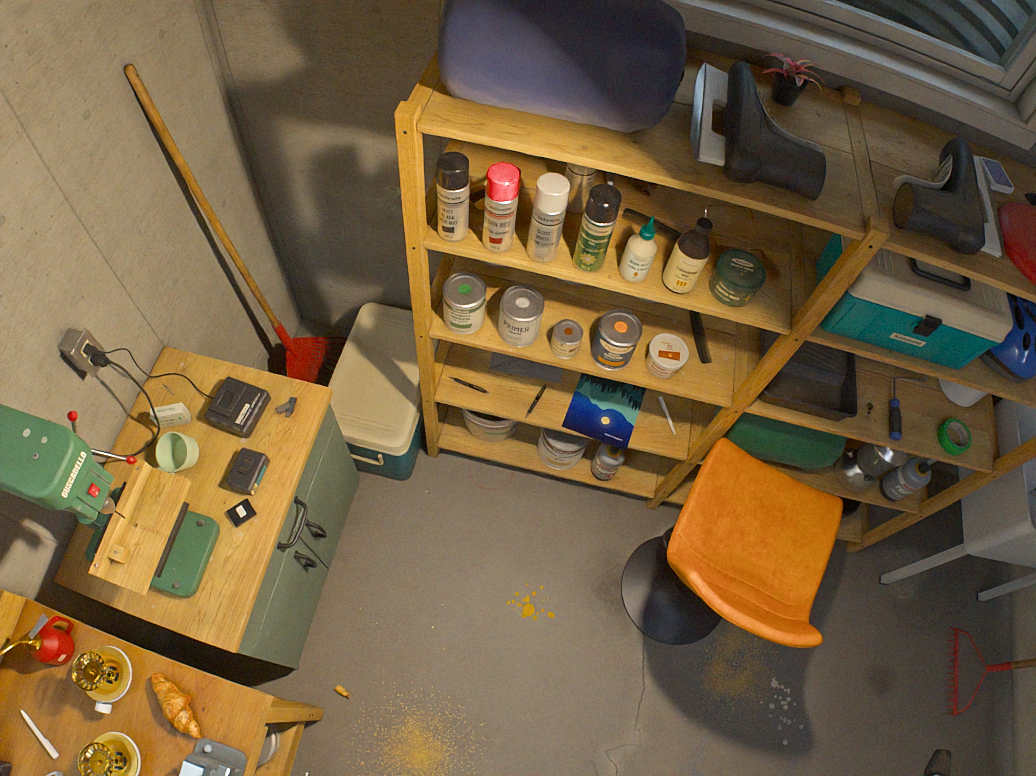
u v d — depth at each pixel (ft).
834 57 3.855
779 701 6.832
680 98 3.812
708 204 4.828
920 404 5.515
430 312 5.329
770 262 4.597
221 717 3.842
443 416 7.841
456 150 4.896
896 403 5.385
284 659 5.882
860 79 3.933
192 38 4.595
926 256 3.379
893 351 4.310
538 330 5.402
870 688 6.927
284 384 5.414
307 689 6.569
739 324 5.764
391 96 5.144
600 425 6.550
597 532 7.690
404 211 4.154
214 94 5.194
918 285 3.771
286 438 5.182
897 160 3.772
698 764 6.463
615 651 7.029
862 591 7.518
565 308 5.686
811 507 5.477
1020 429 6.292
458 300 5.153
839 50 3.797
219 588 4.558
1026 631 7.026
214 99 5.221
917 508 6.351
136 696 3.830
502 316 5.223
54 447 2.945
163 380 5.338
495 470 7.974
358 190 6.270
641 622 7.166
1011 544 5.502
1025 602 7.211
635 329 5.150
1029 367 4.017
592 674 6.891
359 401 6.986
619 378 5.400
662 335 5.330
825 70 3.966
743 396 5.159
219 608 4.488
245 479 4.836
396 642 6.904
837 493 6.377
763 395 5.280
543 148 3.469
